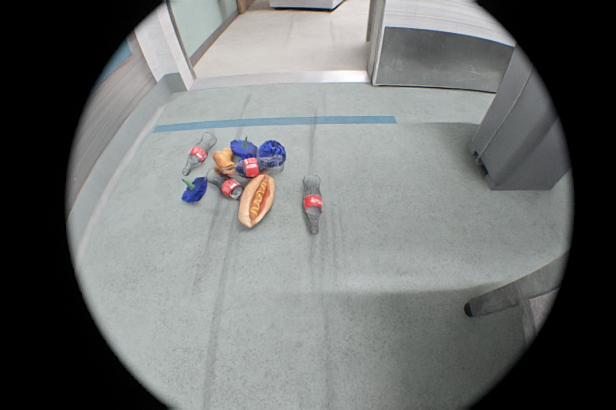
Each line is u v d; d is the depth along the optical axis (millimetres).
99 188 629
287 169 708
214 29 1394
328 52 1223
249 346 434
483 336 428
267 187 629
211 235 580
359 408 369
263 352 428
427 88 989
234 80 1052
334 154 743
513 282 324
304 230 584
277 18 1681
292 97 946
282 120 853
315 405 374
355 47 1267
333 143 774
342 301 484
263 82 1028
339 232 579
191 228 592
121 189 677
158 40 806
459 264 523
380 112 875
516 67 475
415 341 433
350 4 1948
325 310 474
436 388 380
